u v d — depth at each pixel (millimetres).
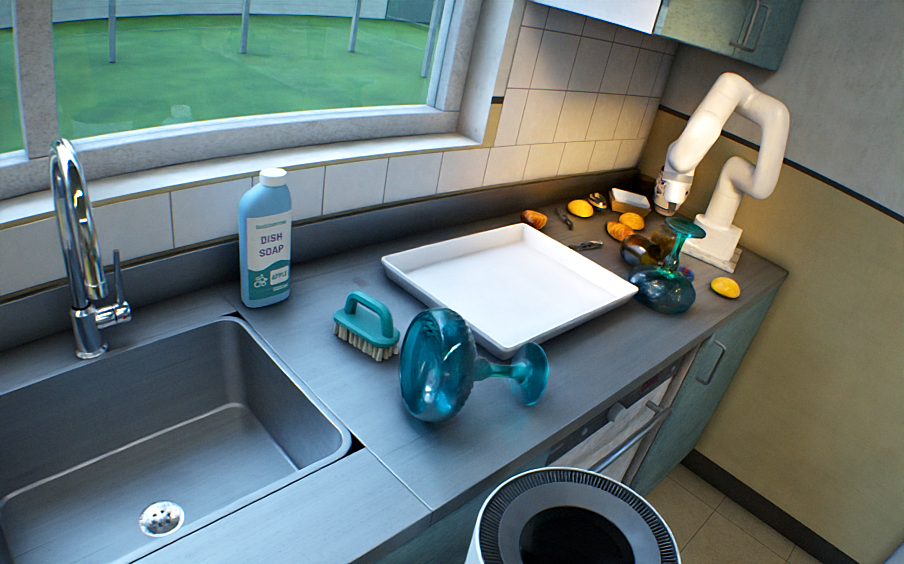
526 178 1505
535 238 1361
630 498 710
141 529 734
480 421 840
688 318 1264
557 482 696
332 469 700
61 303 732
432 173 1239
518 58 1224
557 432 866
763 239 1734
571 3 1065
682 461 2217
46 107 647
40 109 641
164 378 844
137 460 827
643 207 1713
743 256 1699
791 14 1370
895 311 1528
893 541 1724
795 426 1859
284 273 933
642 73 1625
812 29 1408
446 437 797
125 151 784
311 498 656
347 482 690
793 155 1582
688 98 1731
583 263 1297
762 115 1300
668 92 1766
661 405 1505
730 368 1804
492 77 1222
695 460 2175
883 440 1663
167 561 532
